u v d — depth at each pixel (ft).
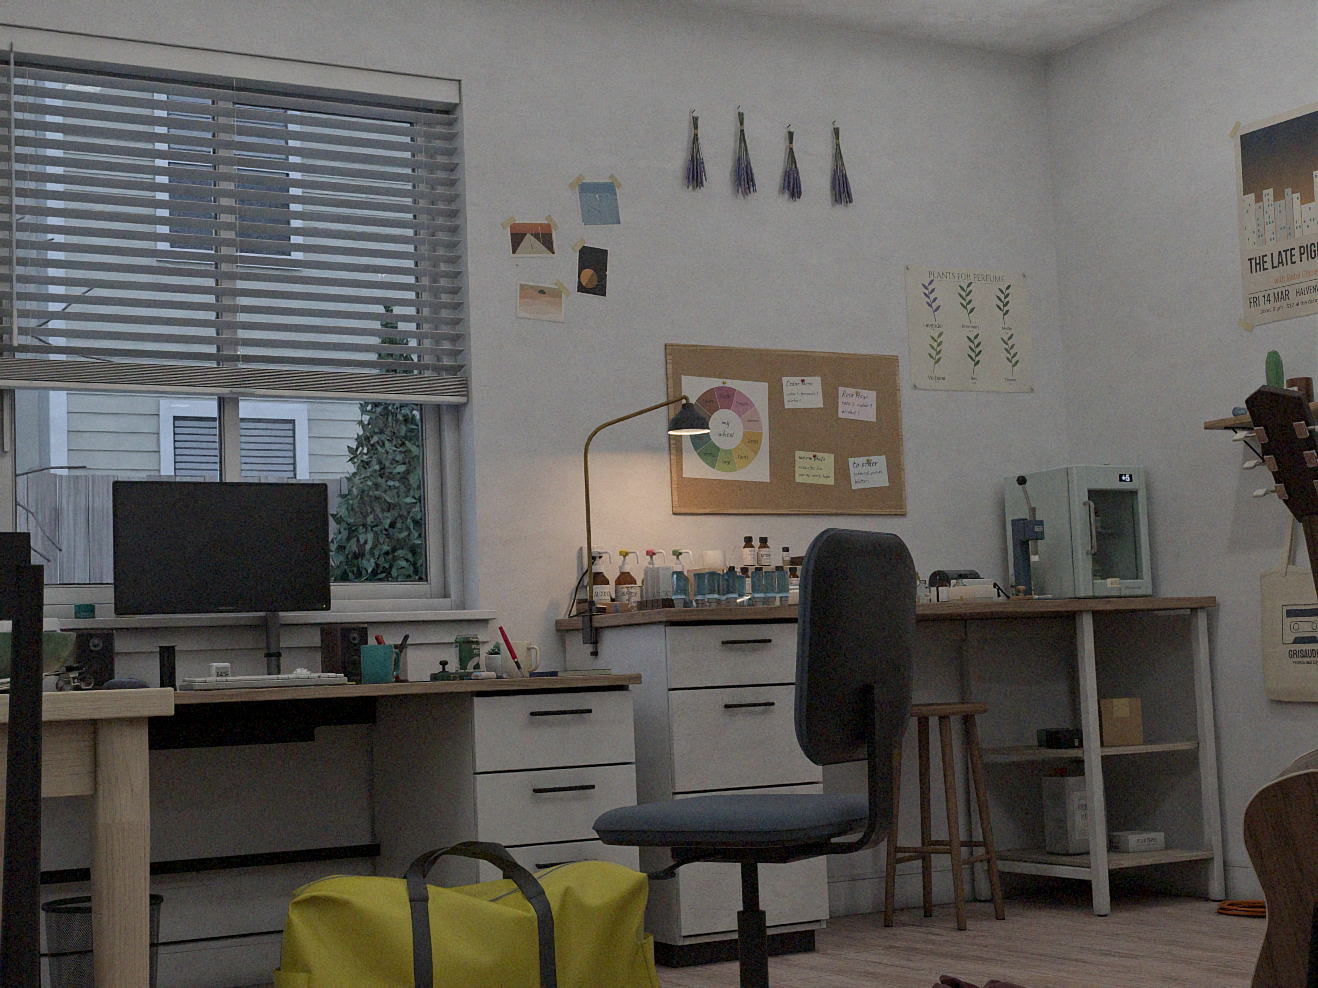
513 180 18.275
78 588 16.281
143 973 6.853
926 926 18.156
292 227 17.252
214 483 15.822
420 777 15.967
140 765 6.912
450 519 17.973
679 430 18.004
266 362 17.137
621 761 15.664
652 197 19.004
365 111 17.774
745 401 19.243
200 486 15.767
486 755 15.095
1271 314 18.794
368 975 13.073
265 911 16.426
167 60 16.795
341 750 16.894
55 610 16.150
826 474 19.631
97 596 16.350
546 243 18.368
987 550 20.597
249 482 15.975
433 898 13.286
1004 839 20.323
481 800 15.036
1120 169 20.616
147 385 16.459
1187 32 19.796
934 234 20.674
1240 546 19.116
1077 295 21.174
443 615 17.345
